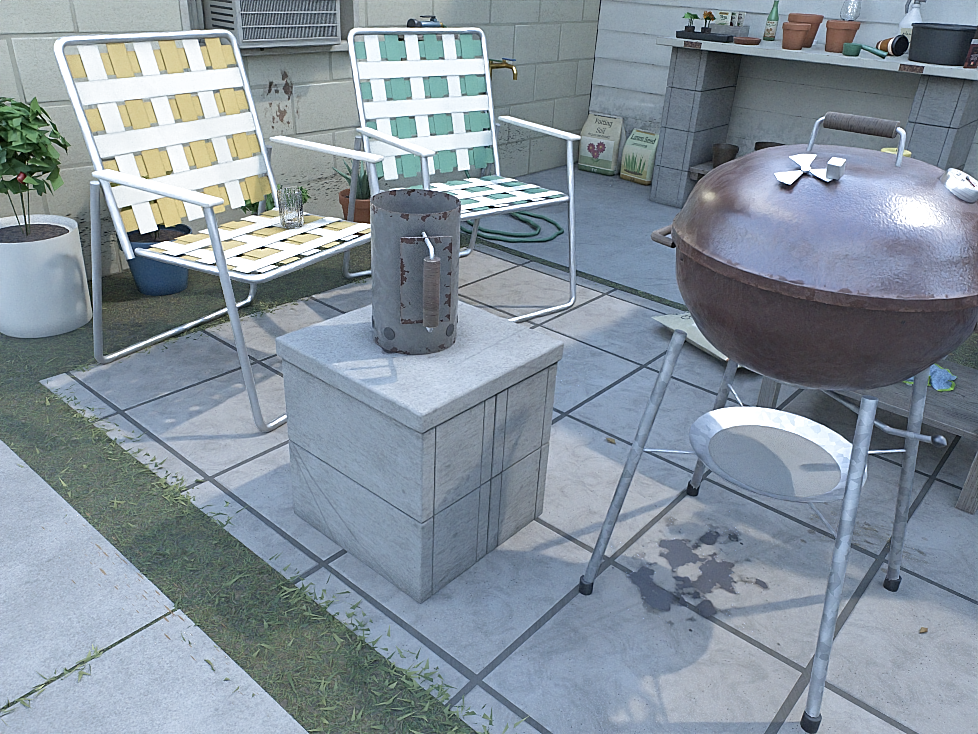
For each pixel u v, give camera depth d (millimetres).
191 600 1456
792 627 1475
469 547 1541
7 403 2032
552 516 1729
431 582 1478
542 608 1484
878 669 1396
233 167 2261
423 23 3429
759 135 4142
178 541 1597
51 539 1584
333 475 1532
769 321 1096
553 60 4350
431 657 1367
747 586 1566
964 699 1349
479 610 1471
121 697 1264
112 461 1830
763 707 1312
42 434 1915
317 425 1512
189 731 1216
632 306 2832
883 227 1018
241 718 1240
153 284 2667
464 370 1415
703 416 1503
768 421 1523
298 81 3162
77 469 1796
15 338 2358
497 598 1501
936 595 1573
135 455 1857
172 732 1213
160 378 2189
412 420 1292
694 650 1412
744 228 1091
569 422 2089
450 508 1441
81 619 1403
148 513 1671
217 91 2916
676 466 1934
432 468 1355
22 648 1342
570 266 2741
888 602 1547
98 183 1924
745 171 1163
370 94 2573
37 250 2262
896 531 1512
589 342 2540
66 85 1860
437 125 2737
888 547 1701
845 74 3787
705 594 1539
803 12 3820
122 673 1305
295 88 3160
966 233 1033
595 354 2464
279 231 2152
